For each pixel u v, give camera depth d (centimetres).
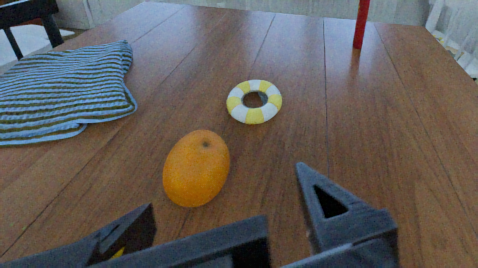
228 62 50.3
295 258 22.3
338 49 56.7
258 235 7.4
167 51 53.2
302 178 12.2
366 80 46.6
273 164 30.5
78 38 56.8
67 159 30.0
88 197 26.2
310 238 11.0
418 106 40.7
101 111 34.8
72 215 24.7
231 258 7.3
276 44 57.8
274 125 36.0
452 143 34.3
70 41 55.4
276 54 53.8
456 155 32.6
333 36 62.6
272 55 53.3
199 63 49.5
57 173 28.4
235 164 30.3
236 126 35.6
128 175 28.5
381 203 26.8
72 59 46.6
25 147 31.3
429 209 26.4
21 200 25.7
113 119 35.2
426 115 38.9
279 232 24.0
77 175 28.3
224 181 25.8
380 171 30.2
